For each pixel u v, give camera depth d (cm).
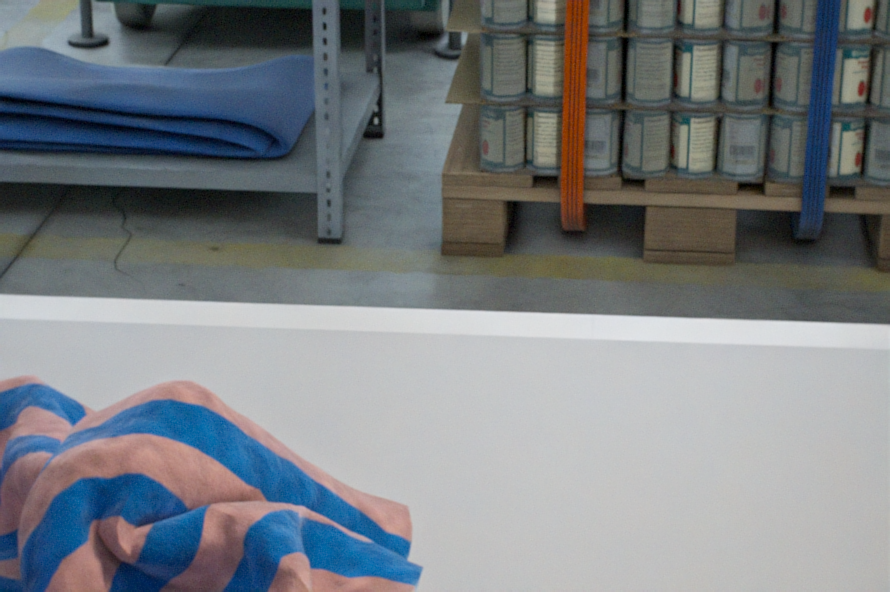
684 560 71.7
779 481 77.0
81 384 84.6
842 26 318.5
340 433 80.6
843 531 73.6
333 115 334.7
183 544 64.2
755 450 79.3
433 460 78.5
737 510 75.0
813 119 322.8
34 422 73.5
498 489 76.4
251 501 67.3
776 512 74.8
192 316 91.6
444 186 334.4
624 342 88.4
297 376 85.3
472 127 354.3
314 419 81.7
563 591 69.8
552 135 329.7
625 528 73.8
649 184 330.9
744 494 76.1
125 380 84.9
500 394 83.7
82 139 347.3
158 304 92.8
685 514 74.7
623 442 79.9
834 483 76.9
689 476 77.4
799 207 329.6
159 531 64.2
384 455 78.9
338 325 90.7
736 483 76.9
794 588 70.0
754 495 76.0
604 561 71.7
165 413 66.5
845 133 324.6
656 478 77.2
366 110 371.6
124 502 64.2
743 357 87.0
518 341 88.5
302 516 67.2
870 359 86.9
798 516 74.6
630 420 81.6
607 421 81.5
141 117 348.1
